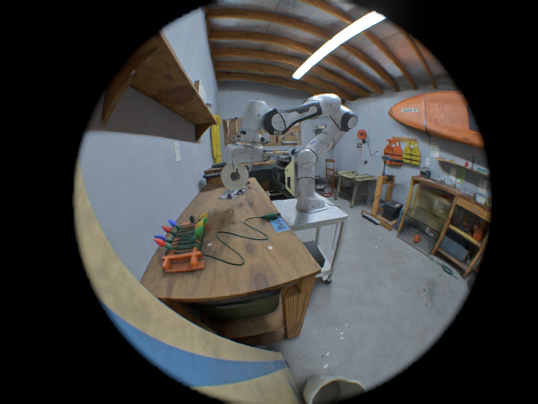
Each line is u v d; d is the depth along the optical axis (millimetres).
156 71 135
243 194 836
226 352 145
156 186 384
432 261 823
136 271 182
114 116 103
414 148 1322
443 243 780
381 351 310
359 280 990
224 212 596
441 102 526
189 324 121
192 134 842
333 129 632
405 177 1687
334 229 1840
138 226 248
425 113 837
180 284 220
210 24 417
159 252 306
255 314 455
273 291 373
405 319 450
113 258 52
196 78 711
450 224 722
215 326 386
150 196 338
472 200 364
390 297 712
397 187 1888
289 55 1288
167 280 219
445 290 406
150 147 328
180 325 102
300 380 269
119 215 169
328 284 1019
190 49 383
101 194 106
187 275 251
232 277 266
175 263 280
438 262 756
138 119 218
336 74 1619
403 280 812
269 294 365
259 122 472
